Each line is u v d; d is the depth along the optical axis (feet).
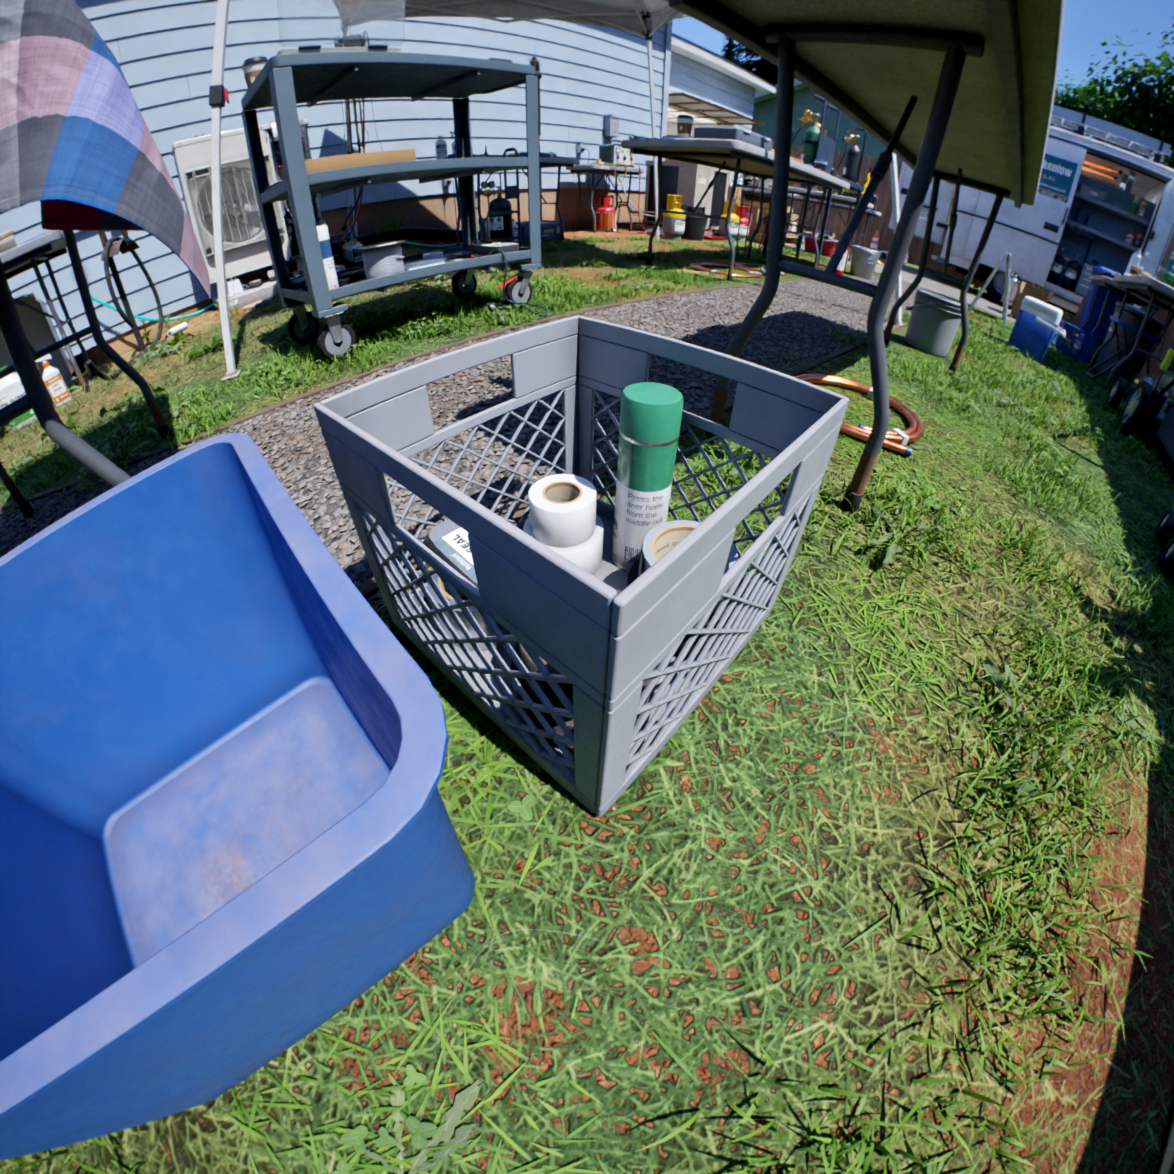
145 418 3.615
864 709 1.525
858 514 2.372
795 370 3.957
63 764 0.920
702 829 1.260
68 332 6.547
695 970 0.983
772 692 1.590
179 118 5.762
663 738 1.357
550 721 1.291
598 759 0.996
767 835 1.236
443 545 1.564
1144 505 2.830
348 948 0.611
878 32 0.997
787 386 1.293
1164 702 1.393
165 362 5.218
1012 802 1.189
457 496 0.794
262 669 1.391
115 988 0.245
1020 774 1.283
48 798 0.869
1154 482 3.264
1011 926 0.935
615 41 11.271
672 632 0.860
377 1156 0.612
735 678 1.632
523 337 1.539
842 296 7.811
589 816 1.290
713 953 1.012
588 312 5.194
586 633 0.725
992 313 11.141
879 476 2.687
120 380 4.948
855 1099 0.701
